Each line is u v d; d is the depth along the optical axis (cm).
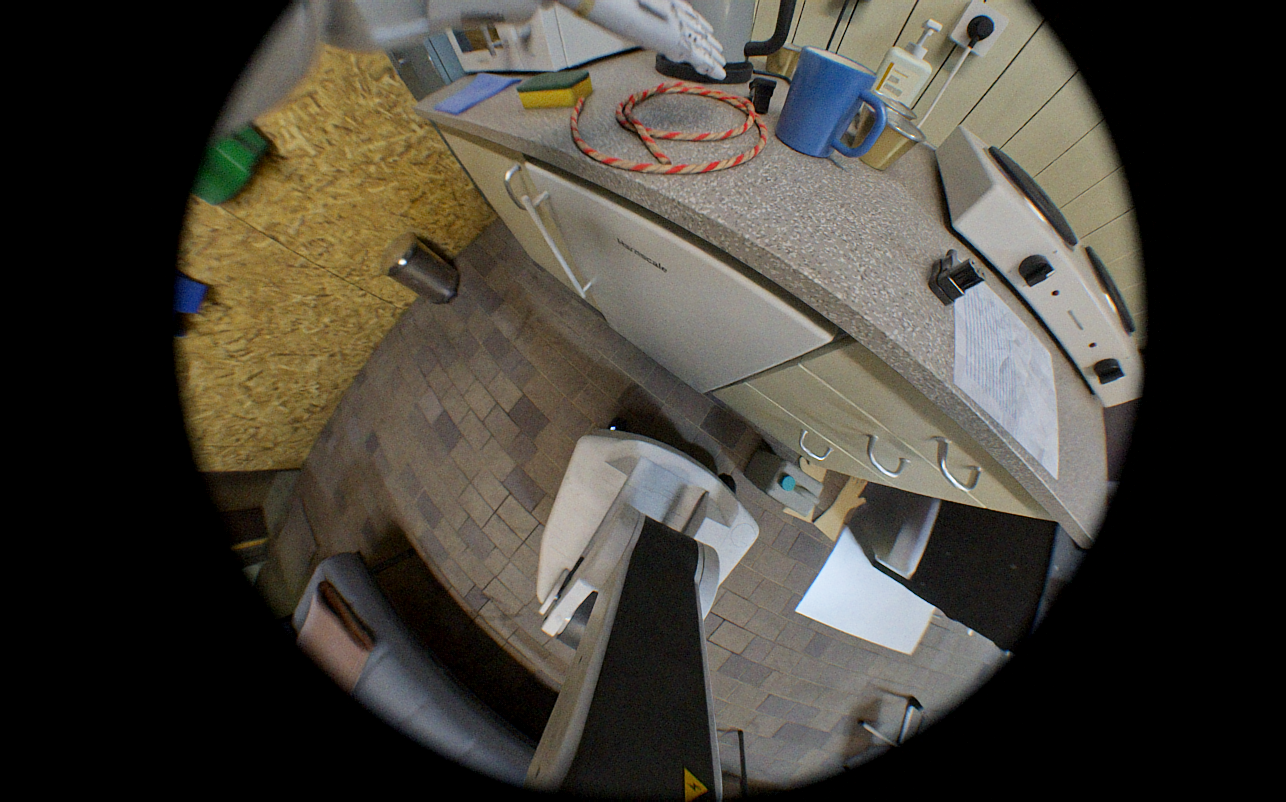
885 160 19.8
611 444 54.9
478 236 129.4
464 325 106.2
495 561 66.1
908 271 15.5
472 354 100.6
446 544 66.1
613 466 53.0
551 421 90.8
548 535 45.4
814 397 34.8
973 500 20.9
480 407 91.3
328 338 71.6
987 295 15.0
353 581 30.2
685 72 28.0
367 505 66.5
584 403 94.0
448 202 101.5
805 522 74.3
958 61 15.0
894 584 57.3
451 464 80.5
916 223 18.1
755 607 61.0
